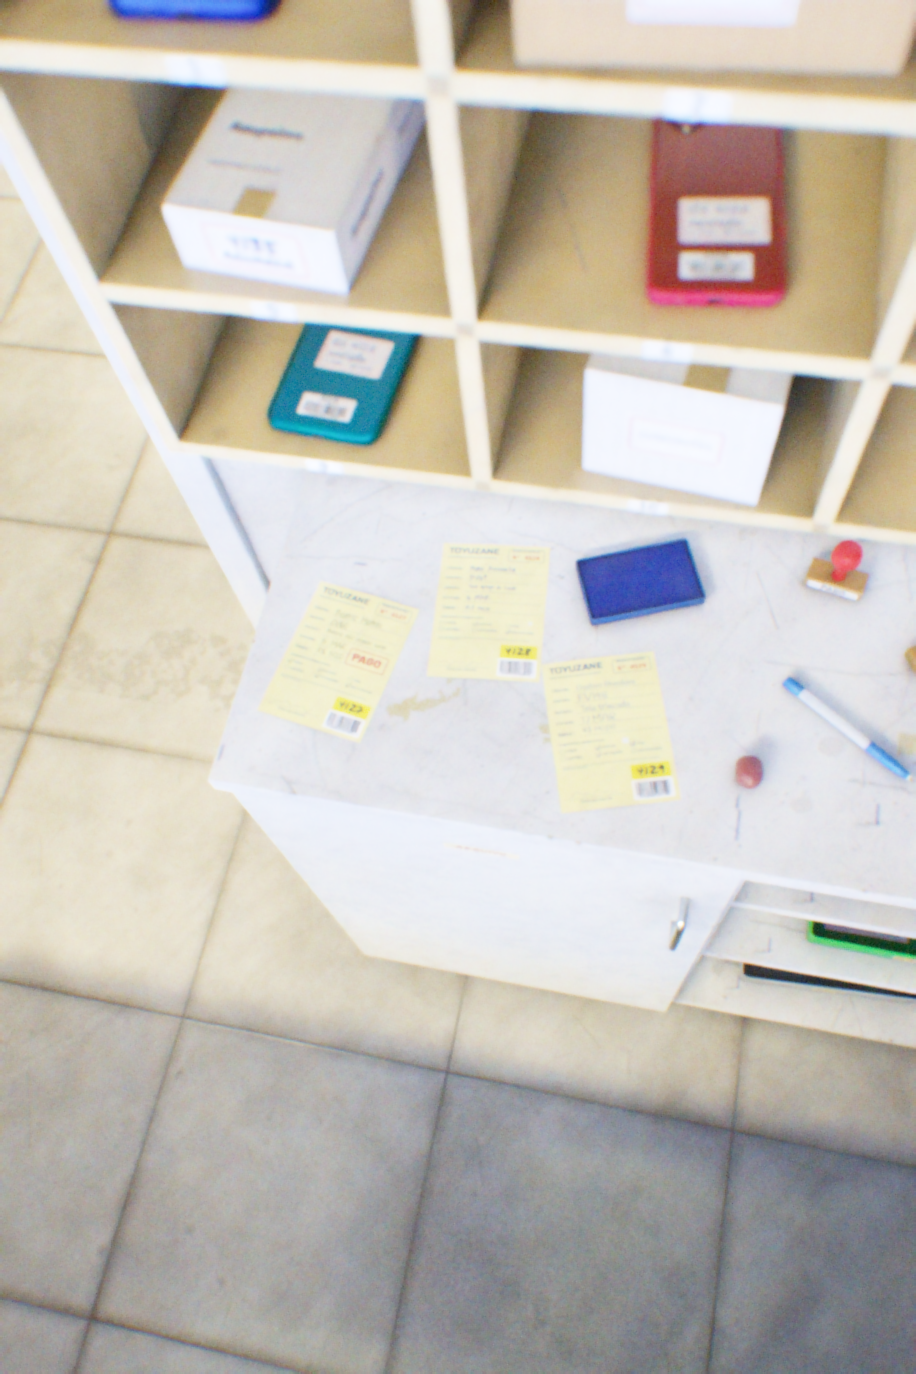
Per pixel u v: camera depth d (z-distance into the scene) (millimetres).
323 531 1080
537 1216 1626
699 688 981
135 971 1822
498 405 669
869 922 1145
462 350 583
